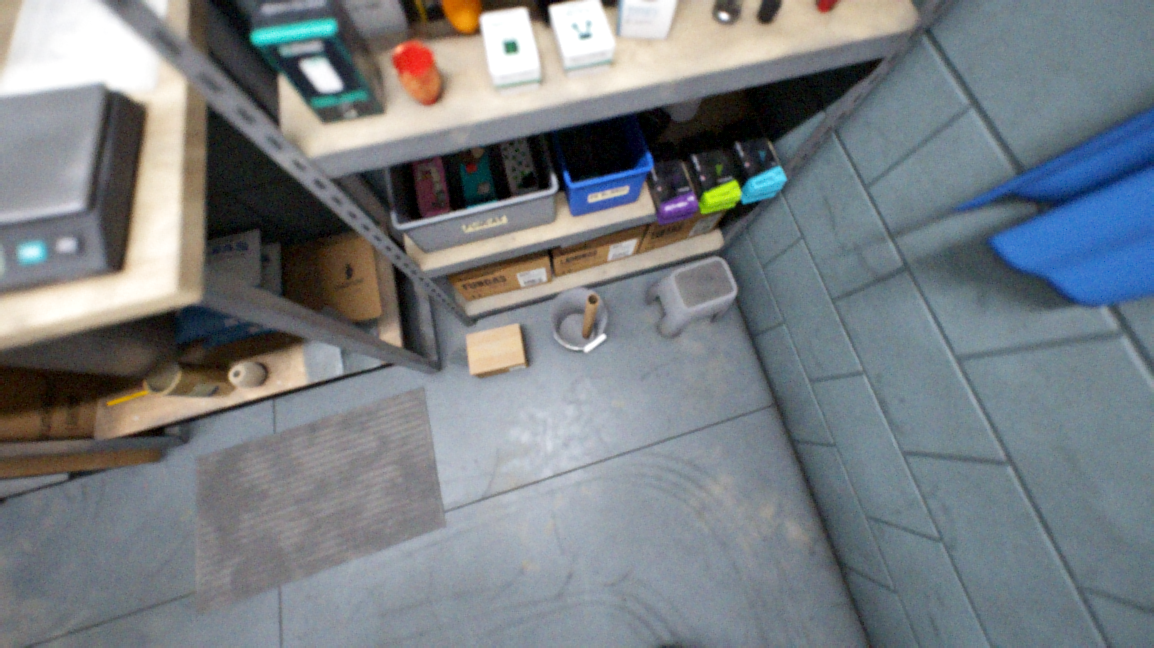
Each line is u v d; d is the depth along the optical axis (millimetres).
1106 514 489
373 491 1088
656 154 846
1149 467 443
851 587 1044
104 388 936
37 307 354
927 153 598
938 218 604
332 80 409
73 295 358
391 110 469
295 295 1019
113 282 363
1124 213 351
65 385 912
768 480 1134
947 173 577
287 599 1010
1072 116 437
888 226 690
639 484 1119
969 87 525
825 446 1012
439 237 753
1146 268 374
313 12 370
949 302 617
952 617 751
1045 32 443
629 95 502
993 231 537
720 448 1155
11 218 336
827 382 946
